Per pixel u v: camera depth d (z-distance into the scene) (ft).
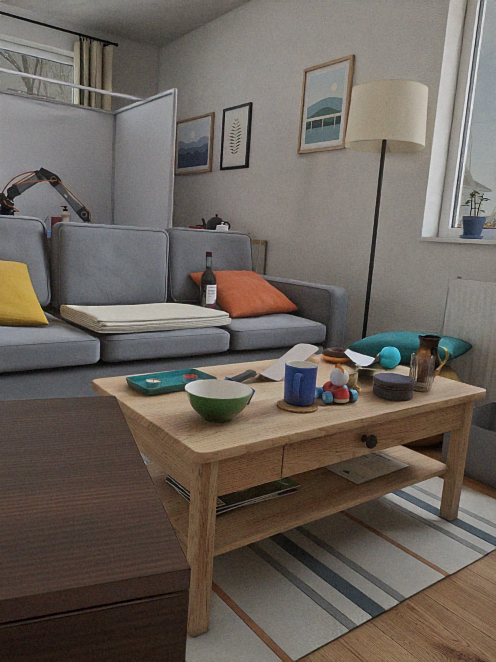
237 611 3.863
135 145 13.222
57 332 6.315
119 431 2.150
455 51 8.540
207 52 13.640
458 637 3.772
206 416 3.737
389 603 4.055
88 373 6.413
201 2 12.384
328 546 4.760
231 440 3.469
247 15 12.257
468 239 8.104
